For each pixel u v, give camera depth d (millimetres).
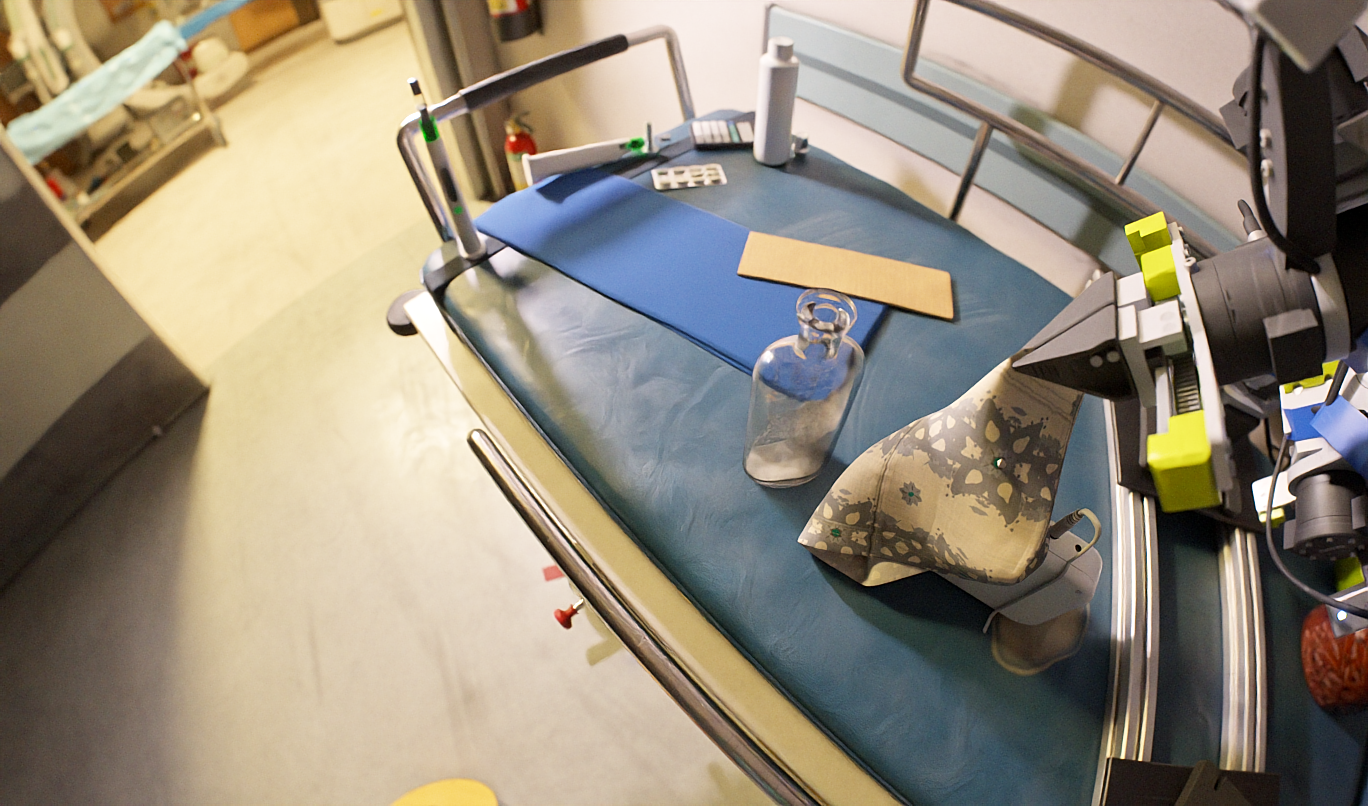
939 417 300
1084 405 464
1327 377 216
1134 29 422
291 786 796
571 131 1558
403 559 1134
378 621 1044
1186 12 362
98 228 2225
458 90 1596
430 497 1230
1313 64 64
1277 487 297
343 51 3494
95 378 1019
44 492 958
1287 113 91
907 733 310
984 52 590
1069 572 274
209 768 771
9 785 543
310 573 1093
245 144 2563
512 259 572
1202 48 372
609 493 420
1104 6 432
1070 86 530
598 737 939
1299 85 83
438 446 1314
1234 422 340
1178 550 373
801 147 681
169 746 773
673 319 512
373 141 2336
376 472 1263
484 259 572
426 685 973
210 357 1496
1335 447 187
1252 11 66
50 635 838
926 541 322
